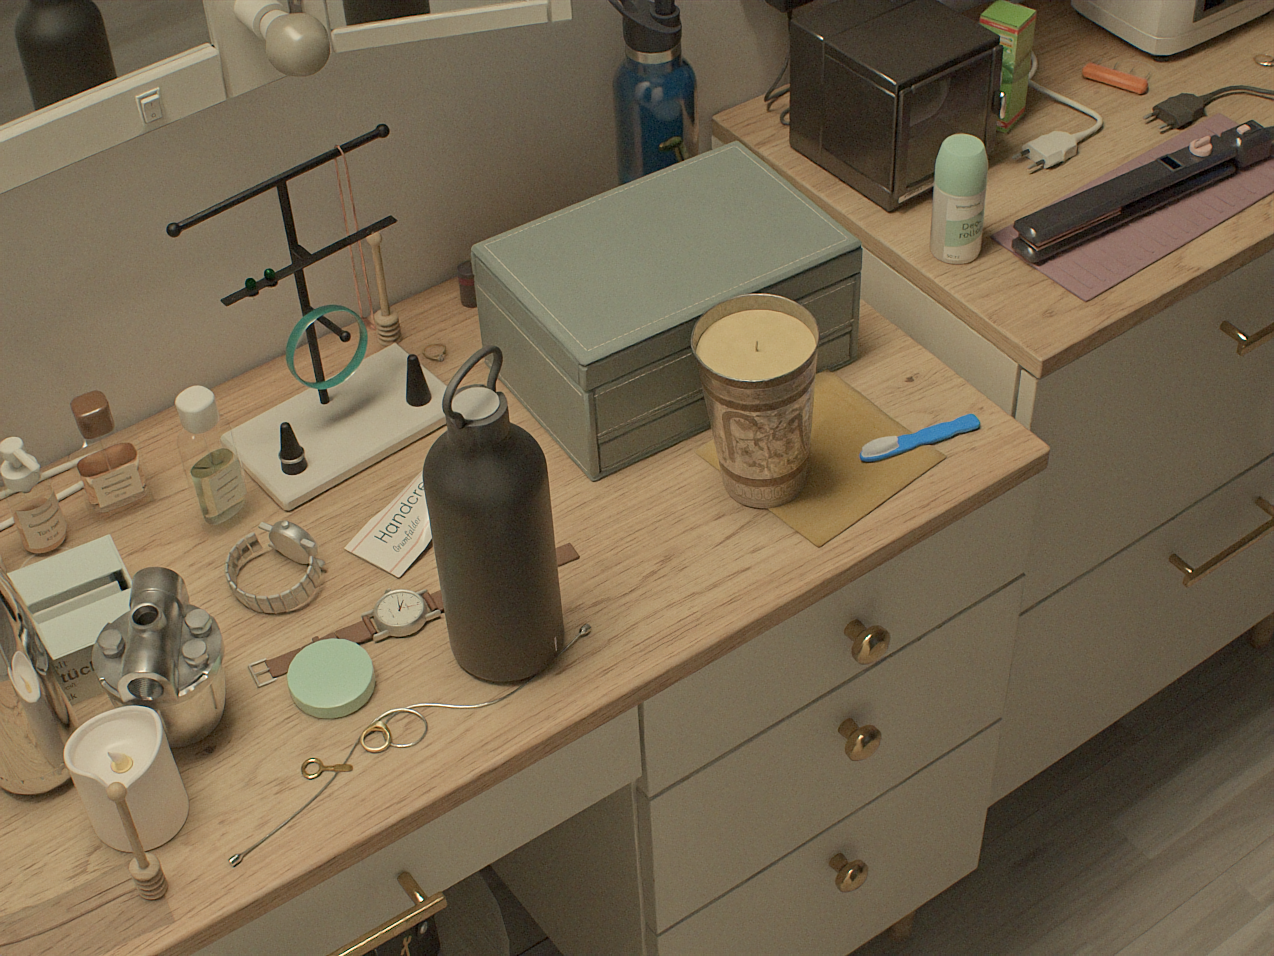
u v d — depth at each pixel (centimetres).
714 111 173.4
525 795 133.9
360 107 149.8
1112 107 171.8
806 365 133.8
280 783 128.1
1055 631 177.9
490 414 118.9
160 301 149.3
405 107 152.5
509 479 120.8
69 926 120.4
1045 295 153.1
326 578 141.2
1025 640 175.2
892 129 155.0
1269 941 199.9
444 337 159.9
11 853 124.6
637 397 143.9
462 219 163.2
